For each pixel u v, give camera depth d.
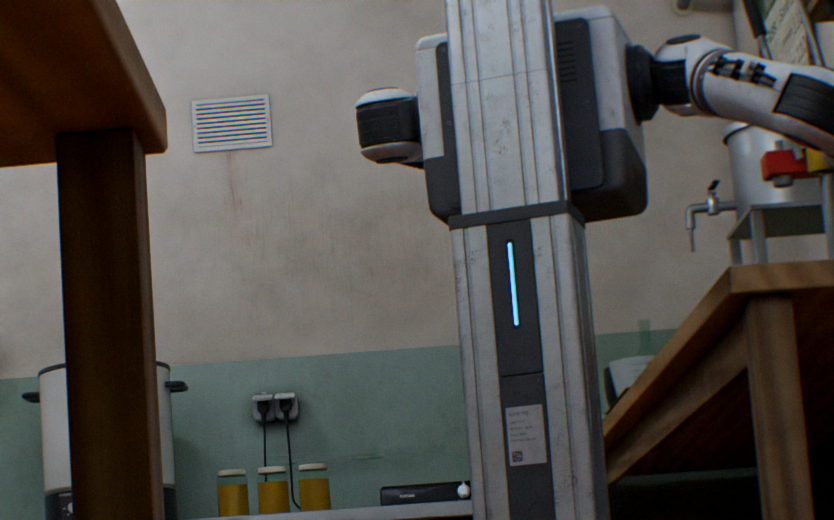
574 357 2.275
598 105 2.425
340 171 5.405
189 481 5.317
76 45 1.150
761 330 2.471
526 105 2.349
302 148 5.424
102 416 1.307
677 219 5.303
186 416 5.344
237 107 5.448
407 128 2.616
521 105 2.352
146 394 1.308
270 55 5.471
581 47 2.434
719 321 2.678
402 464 5.273
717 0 5.382
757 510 5.171
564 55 2.442
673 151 5.331
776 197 3.852
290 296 5.366
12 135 1.334
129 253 1.322
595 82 2.430
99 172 1.332
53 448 4.922
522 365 2.299
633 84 2.476
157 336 5.383
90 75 1.211
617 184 2.404
